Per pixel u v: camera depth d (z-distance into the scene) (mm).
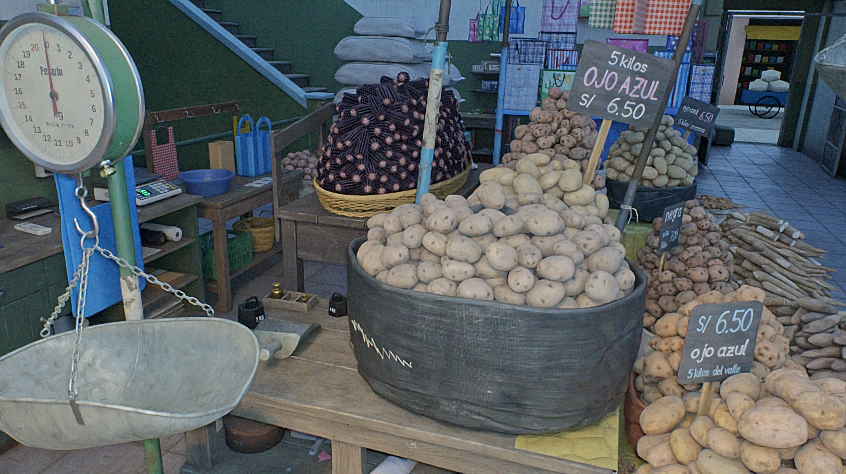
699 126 3652
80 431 964
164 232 3535
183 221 3629
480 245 1331
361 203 2049
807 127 11113
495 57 9071
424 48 6100
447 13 1666
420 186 1830
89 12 1140
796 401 1211
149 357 1292
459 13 9049
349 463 1526
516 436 1354
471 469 1386
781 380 1299
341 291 4427
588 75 1869
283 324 1835
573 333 1236
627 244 3439
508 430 1317
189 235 3646
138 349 1302
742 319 1421
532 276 1252
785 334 2495
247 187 4146
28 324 2589
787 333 2493
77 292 1298
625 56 1859
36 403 964
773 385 1353
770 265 3079
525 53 7761
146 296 3382
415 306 1290
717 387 1752
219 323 1216
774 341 1820
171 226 3561
